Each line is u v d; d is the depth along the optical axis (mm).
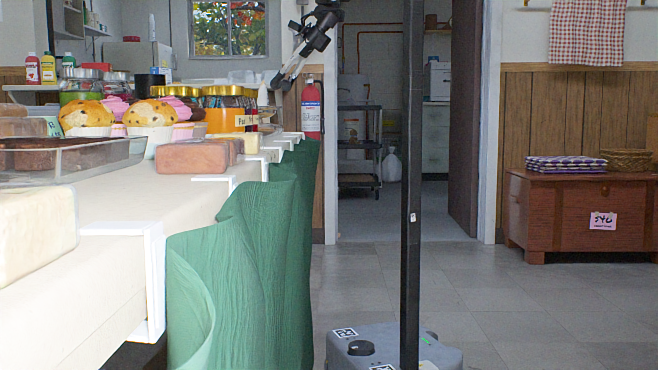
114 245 234
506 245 3345
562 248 2942
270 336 539
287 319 730
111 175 496
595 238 2932
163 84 1870
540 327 2100
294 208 716
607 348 1911
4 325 151
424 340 1586
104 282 211
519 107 3317
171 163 496
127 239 247
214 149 497
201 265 301
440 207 4742
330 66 3303
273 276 538
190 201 352
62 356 178
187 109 764
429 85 6455
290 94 3338
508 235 3273
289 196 551
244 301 336
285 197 539
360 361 1455
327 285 2625
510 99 3313
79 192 390
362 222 4117
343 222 4122
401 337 1407
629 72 3279
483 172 3419
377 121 7020
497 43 3266
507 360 1824
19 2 3310
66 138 566
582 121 3319
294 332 749
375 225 4006
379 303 2374
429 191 5697
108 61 6318
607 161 2987
